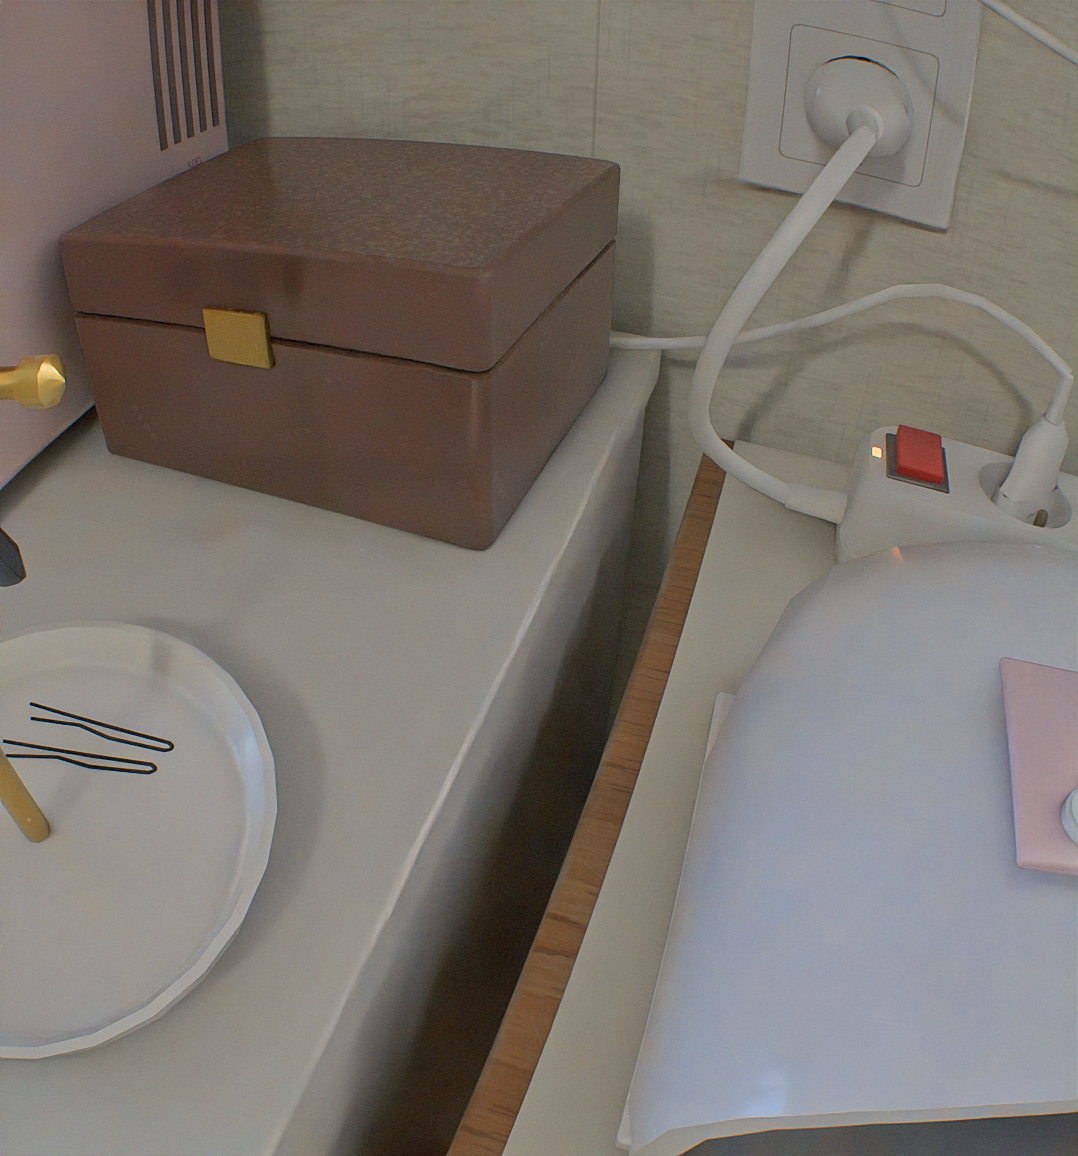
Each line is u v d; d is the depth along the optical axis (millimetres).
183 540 260
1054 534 268
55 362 93
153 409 270
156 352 253
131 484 281
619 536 391
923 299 318
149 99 276
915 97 259
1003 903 128
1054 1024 108
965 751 156
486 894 291
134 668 212
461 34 306
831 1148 162
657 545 446
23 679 208
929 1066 113
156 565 251
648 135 314
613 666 484
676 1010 157
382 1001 198
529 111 321
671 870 226
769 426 382
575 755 422
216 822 181
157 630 212
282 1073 146
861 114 232
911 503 279
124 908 164
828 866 152
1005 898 129
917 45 245
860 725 173
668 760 253
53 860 171
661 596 305
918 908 135
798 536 329
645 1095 156
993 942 124
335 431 247
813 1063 123
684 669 279
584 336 289
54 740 195
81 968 152
